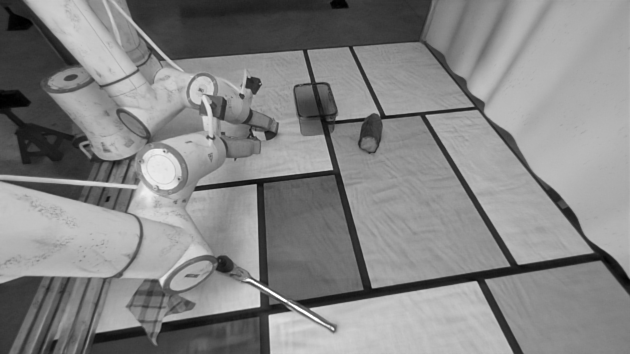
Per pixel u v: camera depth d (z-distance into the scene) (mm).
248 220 692
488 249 646
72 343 492
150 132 565
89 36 455
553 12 688
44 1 411
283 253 639
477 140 871
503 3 862
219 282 598
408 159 820
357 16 3488
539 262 627
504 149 847
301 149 845
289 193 743
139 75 533
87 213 268
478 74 978
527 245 652
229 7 3654
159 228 348
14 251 214
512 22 820
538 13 752
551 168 742
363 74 1102
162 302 562
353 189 752
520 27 806
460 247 649
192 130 897
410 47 1239
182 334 536
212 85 565
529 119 813
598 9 605
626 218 583
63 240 242
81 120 659
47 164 1950
